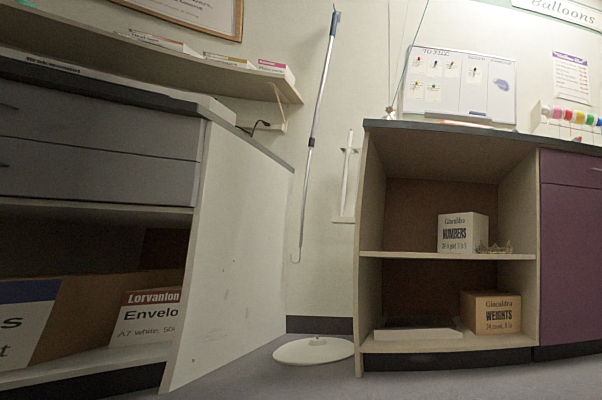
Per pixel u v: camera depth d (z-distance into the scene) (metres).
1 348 0.715
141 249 1.138
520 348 1.094
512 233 1.390
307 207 1.375
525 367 1.054
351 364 0.974
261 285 1.074
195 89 1.241
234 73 1.121
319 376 0.829
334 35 1.395
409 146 1.100
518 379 0.934
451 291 1.556
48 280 0.737
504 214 1.536
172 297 0.832
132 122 0.722
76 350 0.778
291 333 1.289
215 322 0.819
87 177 0.691
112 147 0.708
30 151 0.678
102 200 0.693
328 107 1.441
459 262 1.582
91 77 0.726
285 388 0.721
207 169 0.773
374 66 1.534
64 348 0.761
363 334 0.956
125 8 1.228
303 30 1.423
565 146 1.110
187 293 0.730
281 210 1.245
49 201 0.688
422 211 1.548
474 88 1.695
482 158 1.257
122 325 0.804
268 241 1.131
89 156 0.697
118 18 1.217
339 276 1.399
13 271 0.908
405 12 1.616
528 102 1.808
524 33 1.859
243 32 1.335
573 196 1.133
